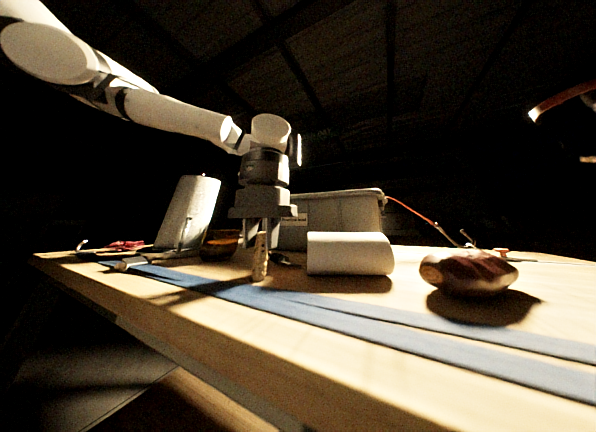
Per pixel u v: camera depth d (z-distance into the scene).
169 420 0.439
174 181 3.865
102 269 0.276
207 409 0.466
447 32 2.108
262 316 0.137
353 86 2.915
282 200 0.253
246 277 0.239
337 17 1.962
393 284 0.214
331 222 0.452
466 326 0.122
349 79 2.777
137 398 0.494
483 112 3.562
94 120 3.920
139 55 2.407
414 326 0.124
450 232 3.750
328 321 0.127
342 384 0.079
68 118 3.733
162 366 0.791
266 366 0.096
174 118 0.247
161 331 0.139
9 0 0.180
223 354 0.109
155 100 0.235
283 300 0.163
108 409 0.605
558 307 0.156
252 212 0.242
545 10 1.877
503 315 0.141
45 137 2.691
